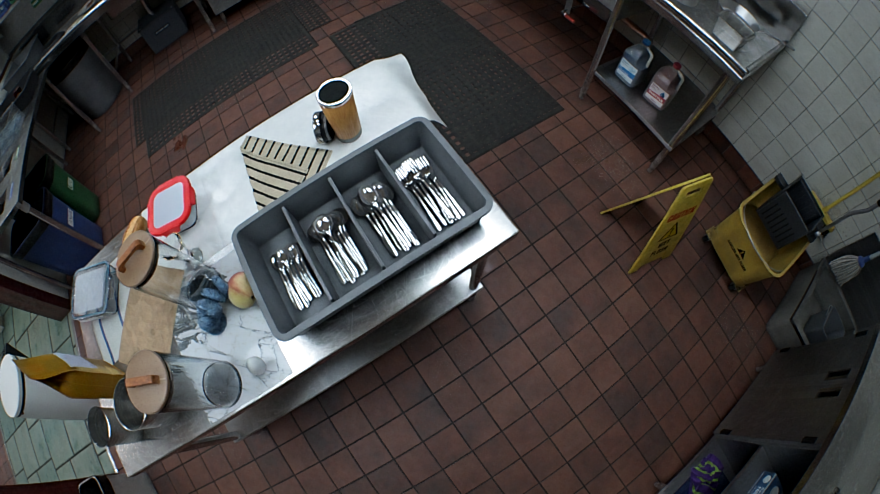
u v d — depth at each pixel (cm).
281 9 249.6
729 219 150.2
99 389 64.5
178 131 211.8
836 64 89.4
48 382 48.4
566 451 147.7
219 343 78.4
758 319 161.6
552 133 200.2
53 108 209.5
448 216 84.2
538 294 171.5
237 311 80.9
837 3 69.6
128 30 228.1
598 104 207.5
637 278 172.4
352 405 157.1
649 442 146.1
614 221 182.8
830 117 108.2
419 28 231.2
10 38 122.4
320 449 150.3
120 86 235.9
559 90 210.9
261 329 79.5
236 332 79.2
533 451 148.5
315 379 136.4
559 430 151.1
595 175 191.2
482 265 112.7
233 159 94.4
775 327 151.1
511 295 171.8
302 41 233.3
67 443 140.7
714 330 161.6
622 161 194.0
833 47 86.0
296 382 135.9
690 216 143.7
